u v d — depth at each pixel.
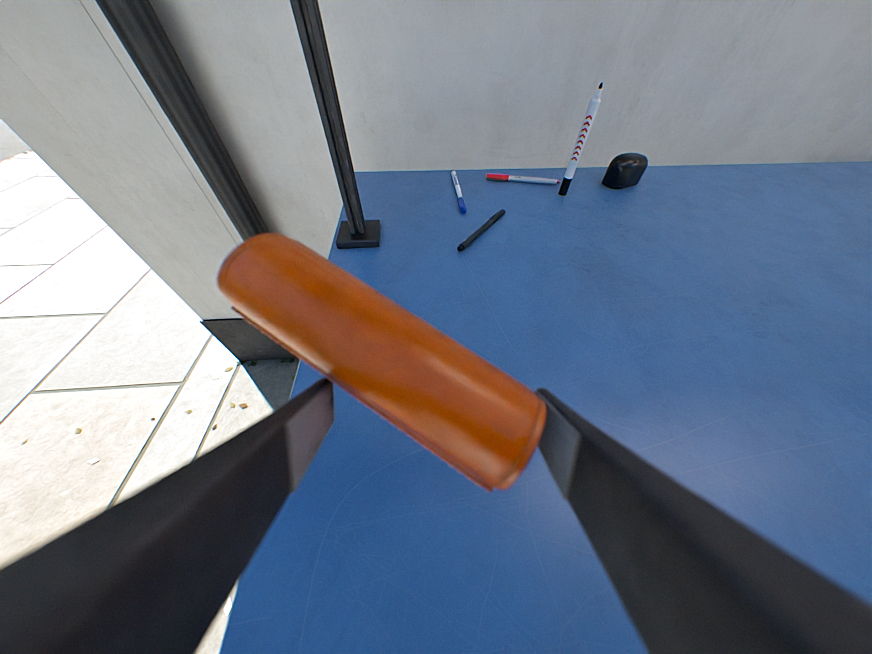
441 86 0.575
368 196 0.496
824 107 0.663
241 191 0.644
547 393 0.095
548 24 0.519
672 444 0.222
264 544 0.176
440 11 0.495
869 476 0.210
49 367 1.206
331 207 0.751
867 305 0.334
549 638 0.152
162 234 0.771
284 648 0.148
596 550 0.062
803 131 0.700
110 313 1.417
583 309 0.320
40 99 0.542
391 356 0.077
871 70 0.615
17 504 0.881
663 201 0.507
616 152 0.702
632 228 0.442
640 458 0.060
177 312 1.431
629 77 0.589
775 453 0.219
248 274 0.083
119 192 0.680
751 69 0.595
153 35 0.446
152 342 1.303
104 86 0.534
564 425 0.077
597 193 0.523
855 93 0.646
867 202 0.520
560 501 0.195
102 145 0.605
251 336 1.123
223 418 1.074
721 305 0.329
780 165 0.640
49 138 0.589
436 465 0.208
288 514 0.187
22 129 0.574
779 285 0.355
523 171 0.587
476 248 0.396
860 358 0.282
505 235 0.421
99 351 1.265
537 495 0.197
